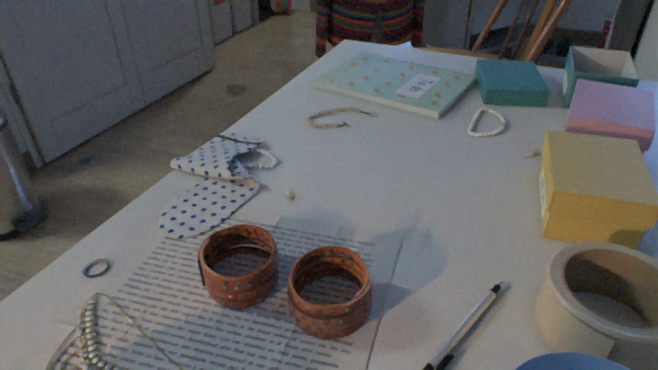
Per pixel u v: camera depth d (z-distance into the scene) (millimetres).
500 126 640
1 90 1748
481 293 402
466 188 525
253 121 652
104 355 352
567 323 334
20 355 353
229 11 3201
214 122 2263
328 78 744
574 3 3063
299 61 2900
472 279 415
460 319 380
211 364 346
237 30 3341
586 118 538
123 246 449
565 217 440
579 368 309
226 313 384
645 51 1218
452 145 600
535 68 742
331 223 477
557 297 341
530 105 687
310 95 720
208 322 377
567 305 333
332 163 566
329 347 358
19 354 354
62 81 1945
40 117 1884
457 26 2640
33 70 1825
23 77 1788
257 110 679
